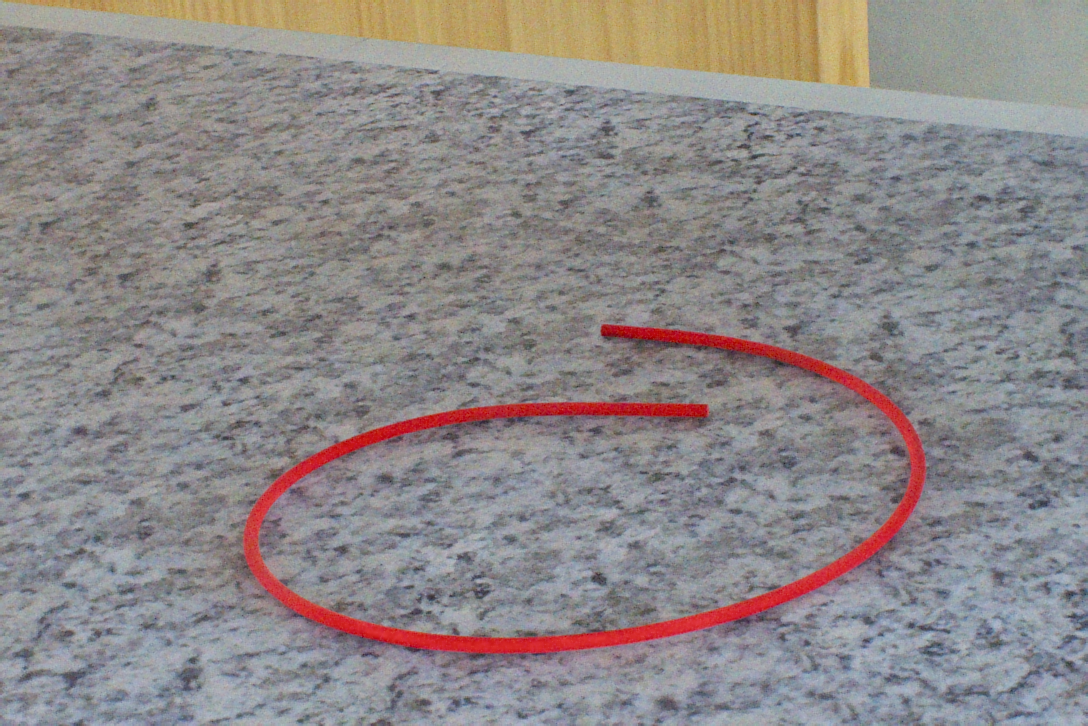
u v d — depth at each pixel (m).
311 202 0.762
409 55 0.888
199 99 0.852
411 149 0.796
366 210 0.753
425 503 0.589
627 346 0.656
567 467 0.599
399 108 0.830
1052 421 0.603
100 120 0.841
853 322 0.660
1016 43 1.635
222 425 0.632
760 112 0.803
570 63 0.868
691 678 0.515
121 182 0.788
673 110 0.810
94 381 0.660
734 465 0.594
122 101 0.856
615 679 0.516
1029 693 0.501
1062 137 0.766
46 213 0.769
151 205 0.769
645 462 0.599
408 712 0.511
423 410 0.632
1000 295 0.668
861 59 1.479
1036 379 0.623
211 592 0.559
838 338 0.652
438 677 0.522
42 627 0.551
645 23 1.519
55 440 0.631
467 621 0.541
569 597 0.546
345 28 1.670
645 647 0.526
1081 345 0.638
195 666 0.532
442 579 0.557
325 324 0.682
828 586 0.543
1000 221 0.712
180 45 0.906
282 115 0.832
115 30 0.938
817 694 0.506
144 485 0.607
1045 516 0.563
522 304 0.685
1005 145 0.763
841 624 0.529
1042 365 0.630
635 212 0.737
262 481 0.604
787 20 1.457
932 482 0.580
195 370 0.662
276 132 0.818
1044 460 0.586
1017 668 0.509
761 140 0.781
